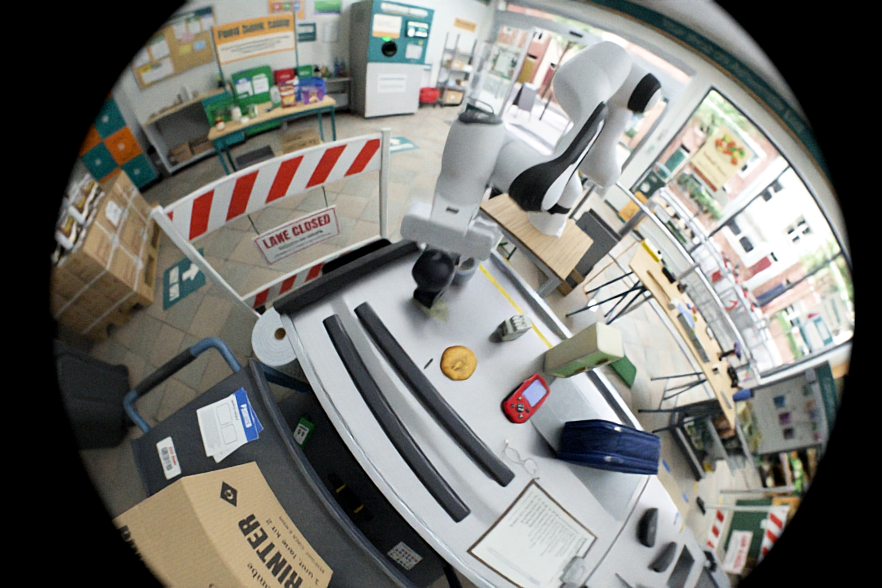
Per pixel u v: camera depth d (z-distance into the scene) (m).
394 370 0.489
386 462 0.391
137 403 0.634
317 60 2.013
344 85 2.612
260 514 0.207
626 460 0.337
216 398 0.319
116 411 0.436
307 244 0.997
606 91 0.247
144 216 0.955
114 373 0.532
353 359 0.438
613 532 0.366
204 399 0.307
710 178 1.756
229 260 1.325
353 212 1.817
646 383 1.684
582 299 1.955
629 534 0.362
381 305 0.557
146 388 0.220
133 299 0.787
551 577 0.294
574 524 0.372
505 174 0.328
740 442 0.876
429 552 0.506
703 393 1.844
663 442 1.415
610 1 1.137
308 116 2.721
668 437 1.450
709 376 0.908
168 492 0.103
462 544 0.329
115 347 0.674
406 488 0.373
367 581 0.232
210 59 1.004
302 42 1.639
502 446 0.456
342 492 0.542
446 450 0.430
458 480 0.402
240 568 0.102
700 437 1.222
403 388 0.475
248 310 0.999
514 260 1.963
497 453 0.446
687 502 1.117
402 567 0.459
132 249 0.786
